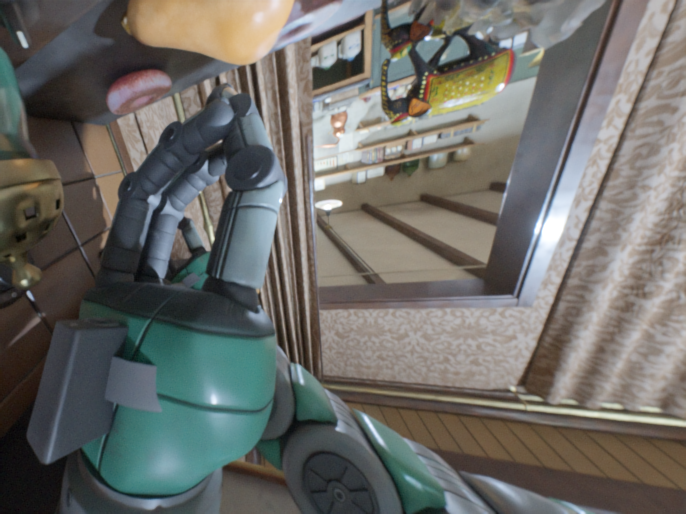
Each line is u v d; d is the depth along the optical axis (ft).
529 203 2.978
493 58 0.638
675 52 2.075
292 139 2.967
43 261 0.913
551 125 2.646
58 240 0.995
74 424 0.179
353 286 4.453
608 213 2.635
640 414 3.460
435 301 3.684
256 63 2.745
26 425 0.708
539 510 0.438
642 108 2.273
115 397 0.198
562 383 3.456
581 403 3.499
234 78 2.919
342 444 0.504
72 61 0.672
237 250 0.235
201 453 0.187
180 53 0.822
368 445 0.521
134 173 0.356
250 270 0.231
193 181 0.386
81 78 0.788
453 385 4.264
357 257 7.749
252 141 0.269
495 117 9.303
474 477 0.542
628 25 2.107
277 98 2.819
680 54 2.064
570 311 3.132
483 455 3.693
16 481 0.569
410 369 4.387
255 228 0.237
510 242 3.281
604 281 2.833
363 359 4.607
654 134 2.280
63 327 0.197
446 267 6.708
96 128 1.368
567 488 3.000
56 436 0.168
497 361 3.827
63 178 1.072
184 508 0.198
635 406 3.278
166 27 0.475
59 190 0.435
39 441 0.171
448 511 0.431
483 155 9.897
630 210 2.527
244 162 0.260
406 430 4.223
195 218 3.432
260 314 0.240
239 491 1.358
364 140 10.869
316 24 0.751
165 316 0.220
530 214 2.986
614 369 3.154
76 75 0.758
